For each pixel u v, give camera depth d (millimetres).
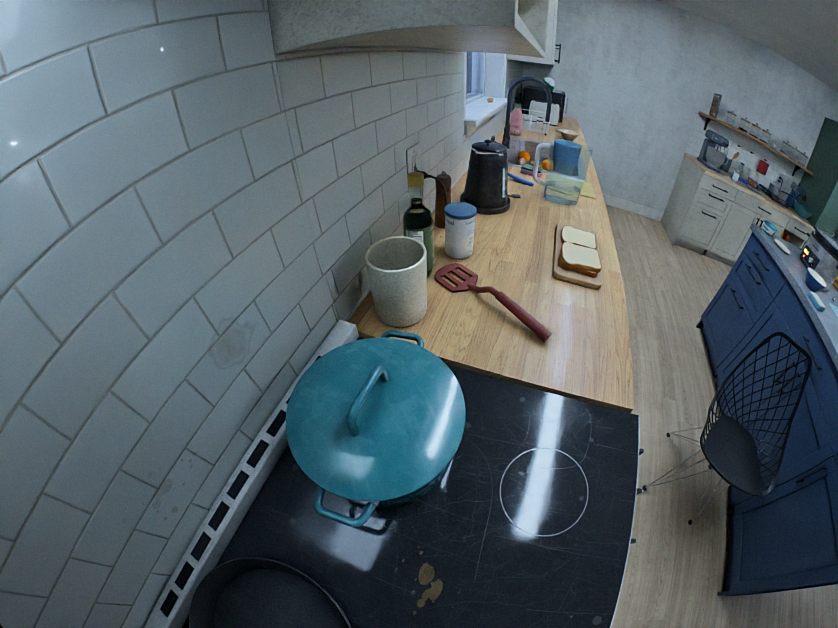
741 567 551
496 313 679
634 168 2667
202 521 341
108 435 203
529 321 619
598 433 466
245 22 219
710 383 1419
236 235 344
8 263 91
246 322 399
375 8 219
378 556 351
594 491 395
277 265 433
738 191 1778
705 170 1852
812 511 353
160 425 275
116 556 181
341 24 240
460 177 1239
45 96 77
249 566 306
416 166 793
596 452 442
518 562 334
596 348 597
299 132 385
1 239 81
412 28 234
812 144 1191
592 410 499
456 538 368
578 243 822
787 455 603
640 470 1151
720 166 2032
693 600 617
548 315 669
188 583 257
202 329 325
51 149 103
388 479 331
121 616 151
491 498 409
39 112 79
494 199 968
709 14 1063
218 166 284
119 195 183
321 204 490
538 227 941
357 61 432
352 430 352
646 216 2943
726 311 1383
